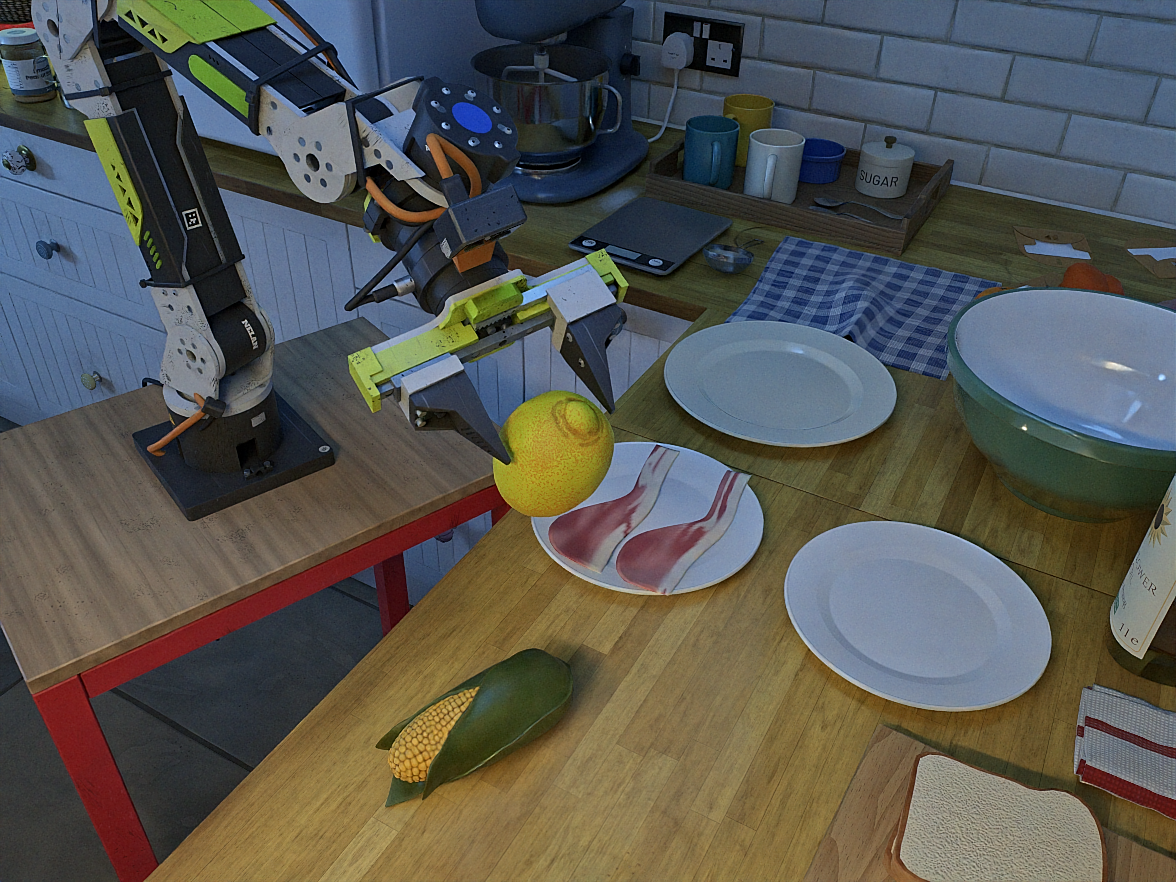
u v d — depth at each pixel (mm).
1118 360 1003
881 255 1370
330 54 673
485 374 1524
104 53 724
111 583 801
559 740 705
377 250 1501
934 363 1134
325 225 1529
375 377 596
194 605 784
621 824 652
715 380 1081
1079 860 596
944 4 1471
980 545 885
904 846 601
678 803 666
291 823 647
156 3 645
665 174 1540
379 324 1584
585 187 1481
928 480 961
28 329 2159
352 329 1141
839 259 1351
